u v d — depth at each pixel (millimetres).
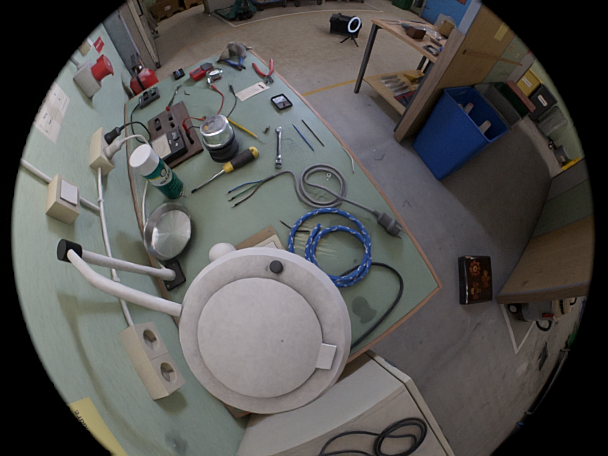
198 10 2784
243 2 2052
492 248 1494
